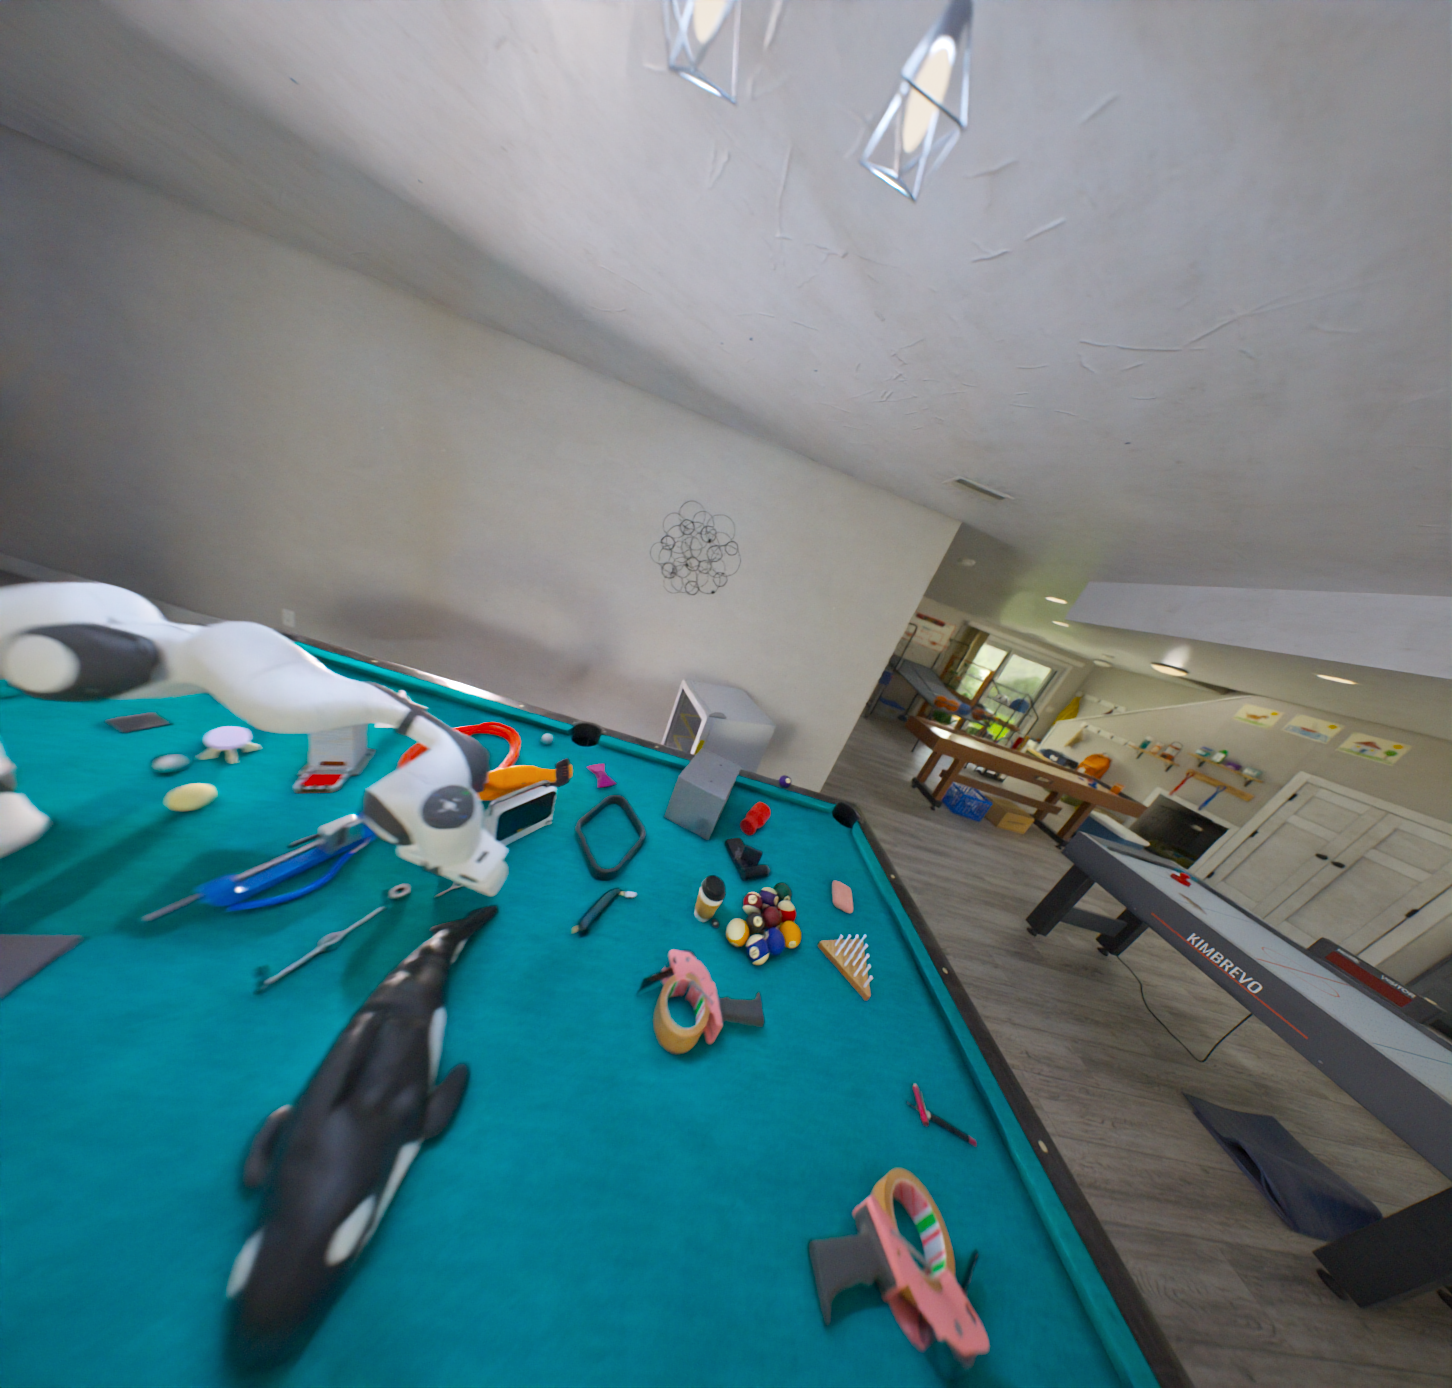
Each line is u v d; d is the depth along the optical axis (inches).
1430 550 39.86
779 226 30.52
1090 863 82.02
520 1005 23.78
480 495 81.16
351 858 28.49
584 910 30.92
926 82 15.13
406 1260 15.06
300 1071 18.48
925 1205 20.35
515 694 97.25
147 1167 15.02
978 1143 25.27
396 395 74.95
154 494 81.15
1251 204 19.81
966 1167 23.87
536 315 60.24
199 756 31.50
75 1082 16.18
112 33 35.67
